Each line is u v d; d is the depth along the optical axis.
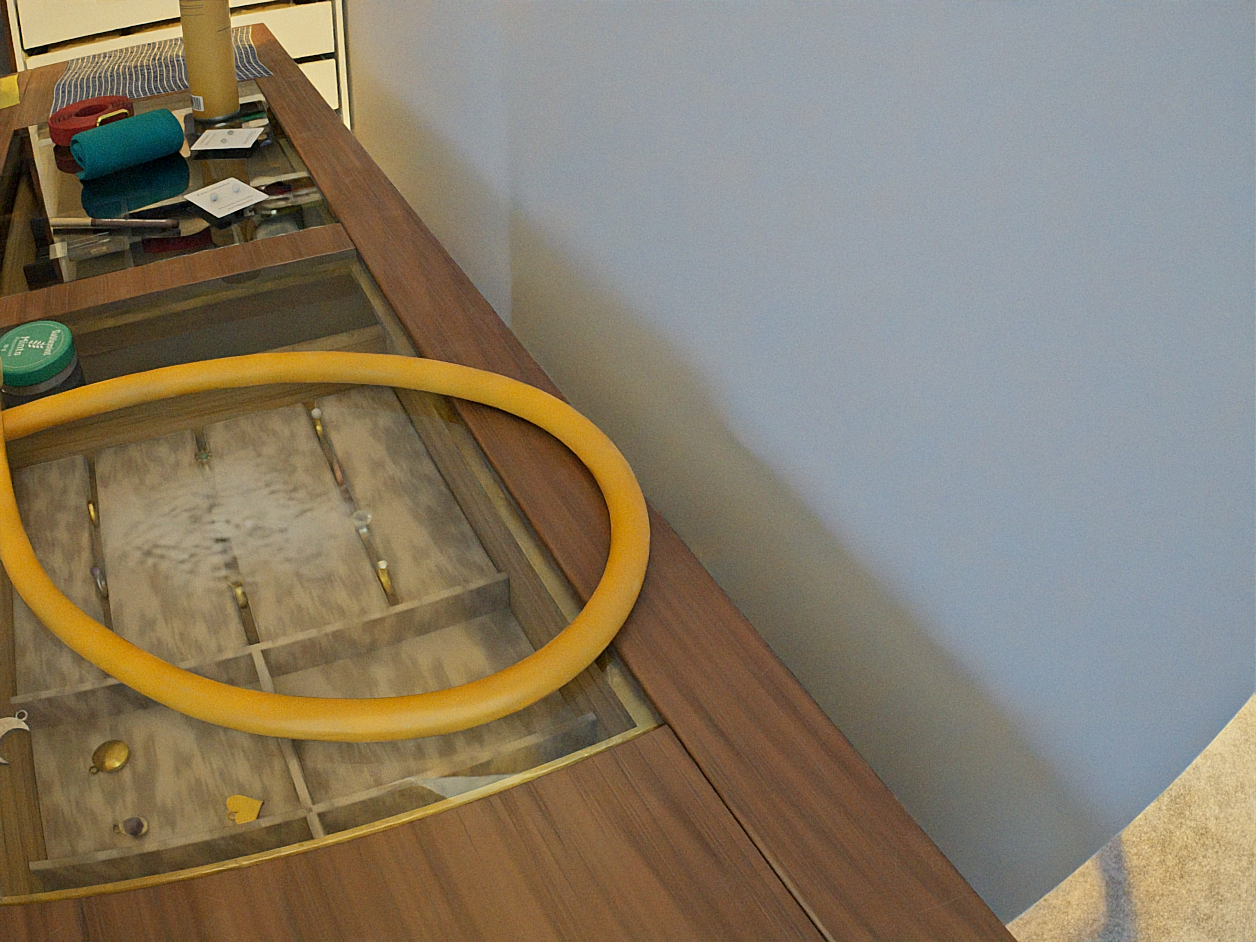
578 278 0.685
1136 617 0.262
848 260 0.400
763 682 0.329
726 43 0.449
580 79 0.610
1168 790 0.958
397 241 0.656
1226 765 0.957
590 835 0.273
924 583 0.383
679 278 0.548
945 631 0.371
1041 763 0.310
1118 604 0.271
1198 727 0.227
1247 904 0.711
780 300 0.457
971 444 0.343
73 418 0.464
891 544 0.403
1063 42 0.259
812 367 0.442
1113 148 0.250
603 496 0.429
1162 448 0.248
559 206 0.689
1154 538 0.253
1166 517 0.248
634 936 0.236
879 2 0.340
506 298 0.843
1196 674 0.231
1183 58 0.213
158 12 2.337
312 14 2.544
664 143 0.529
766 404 0.487
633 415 0.647
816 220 0.416
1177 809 0.921
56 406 0.458
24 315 0.568
